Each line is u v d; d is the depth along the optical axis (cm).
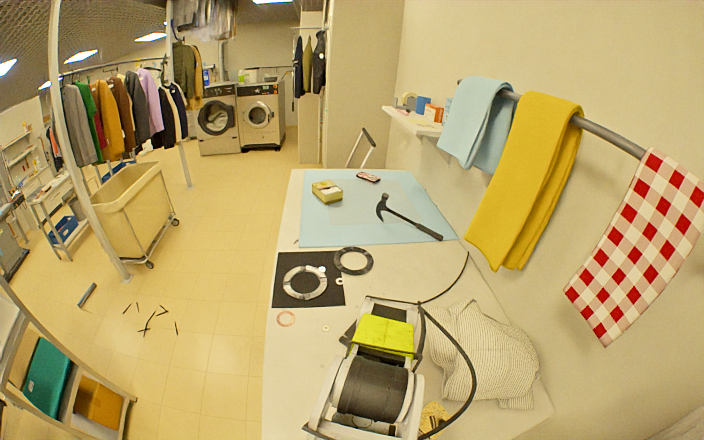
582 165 43.4
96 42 164.8
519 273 68.3
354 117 196.1
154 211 187.1
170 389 98.5
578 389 36.0
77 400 41.8
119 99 121.5
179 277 175.2
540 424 43.8
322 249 94.9
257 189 309.7
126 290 149.0
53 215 204.5
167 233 219.2
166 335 129.1
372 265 88.9
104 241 130.1
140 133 159.2
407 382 16.4
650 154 18.6
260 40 435.7
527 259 59.0
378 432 16.6
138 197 159.1
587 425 27.7
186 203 270.2
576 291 33.9
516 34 54.9
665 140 18.9
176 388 100.6
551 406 41.9
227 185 314.6
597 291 29.3
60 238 133.3
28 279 98.4
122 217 137.7
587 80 35.8
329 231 104.3
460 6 79.4
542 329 55.1
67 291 120.2
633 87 23.5
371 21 149.0
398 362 21.1
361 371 17.1
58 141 78.8
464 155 69.8
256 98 366.0
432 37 111.9
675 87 12.5
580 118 33.5
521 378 45.2
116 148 127.0
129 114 133.3
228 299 167.2
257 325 153.2
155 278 168.2
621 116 29.1
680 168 13.2
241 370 123.5
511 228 54.8
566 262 49.5
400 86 172.6
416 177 155.4
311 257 90.2
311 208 117.8
